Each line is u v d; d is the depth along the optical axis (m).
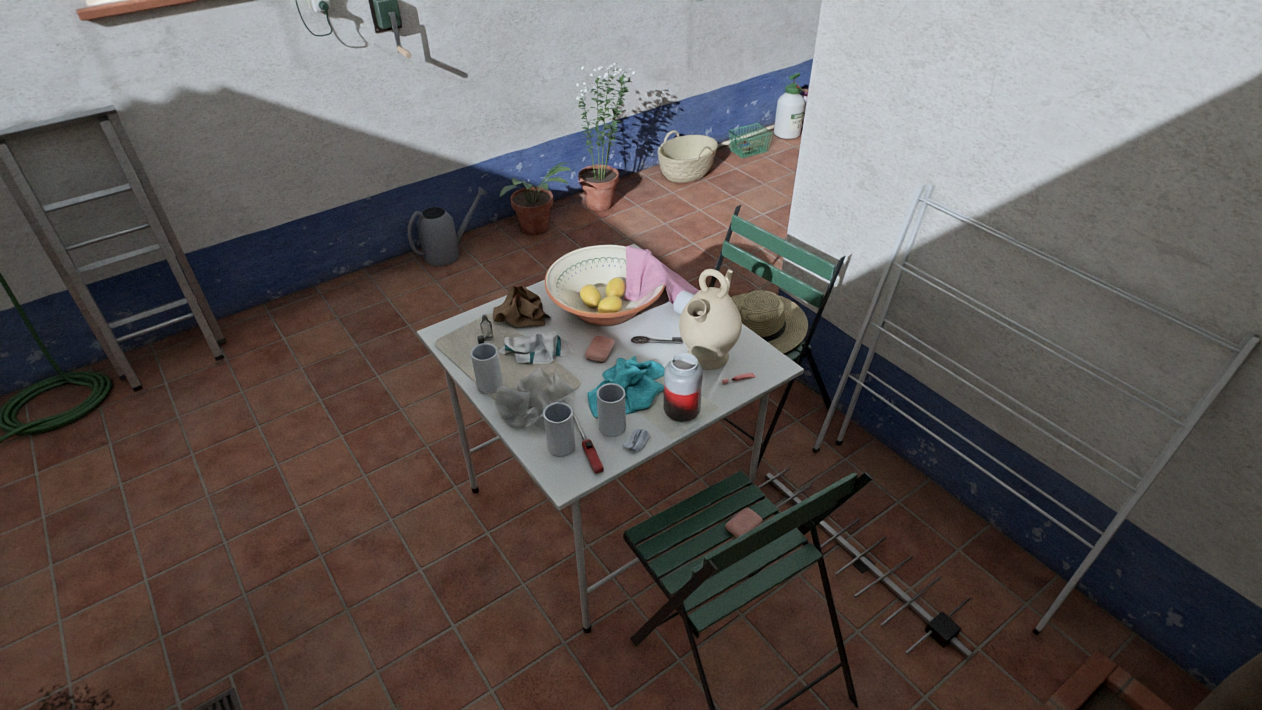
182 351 3.281
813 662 2.181
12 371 3.060
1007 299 2.147
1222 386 1.704
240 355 3.259
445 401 3.023
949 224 2.206
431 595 2.362
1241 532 1.866
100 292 3.096
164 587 2.397
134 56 2.738
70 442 2.879
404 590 2.377
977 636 2.235
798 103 4.642
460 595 2.361
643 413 1.946
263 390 3.085
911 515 2.569
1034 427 2.082
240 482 2.719
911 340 2.506
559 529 2.545
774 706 2.087
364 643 2.246
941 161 2.145
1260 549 1.845
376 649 2.229
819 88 2.403
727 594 1.849
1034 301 2.080
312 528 2.562
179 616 2.319
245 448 2.844
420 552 2.483
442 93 3.507
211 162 3.081
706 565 1.533
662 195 4.268
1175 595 2.082
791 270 2.862
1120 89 1.697
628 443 1.851
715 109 4.592
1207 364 1.776
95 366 3.213
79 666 2.201
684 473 2.723
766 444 2.655
